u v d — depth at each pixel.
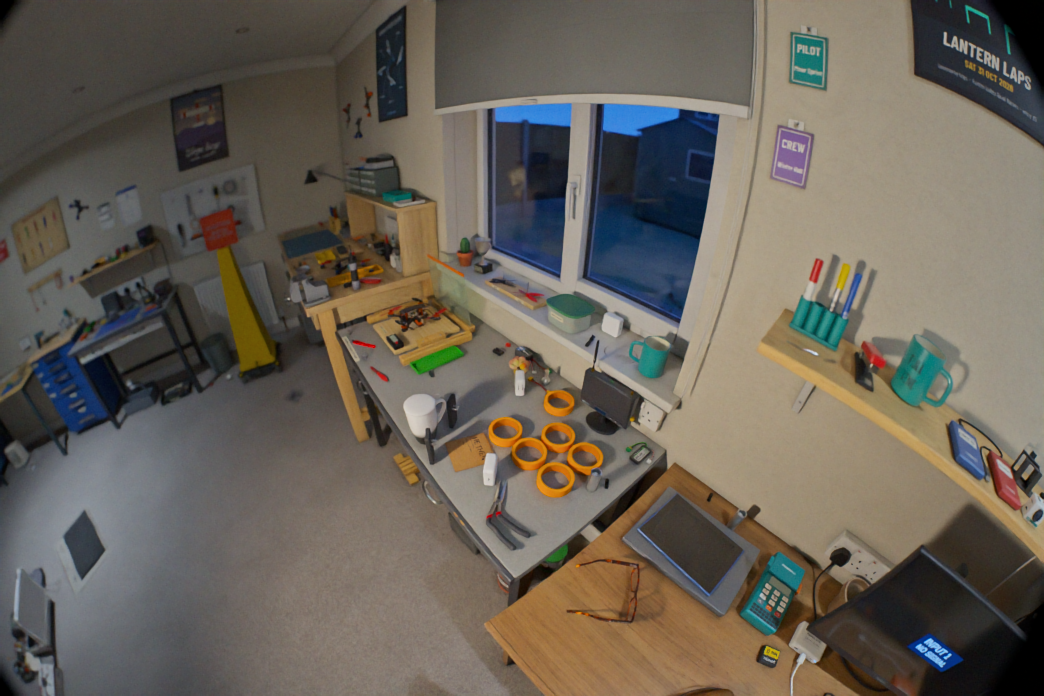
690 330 0.954
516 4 0.763
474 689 0.920
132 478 1.434
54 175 0.973
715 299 0.717
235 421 2.005
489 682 0.946
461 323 1.536
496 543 0.750
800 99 0.395
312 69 2.082
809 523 0.614
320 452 1.867
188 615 0.909
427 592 1.259
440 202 1.558
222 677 0.736
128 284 1.821
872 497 0.463
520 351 1.345
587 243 1.209
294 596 1.150
